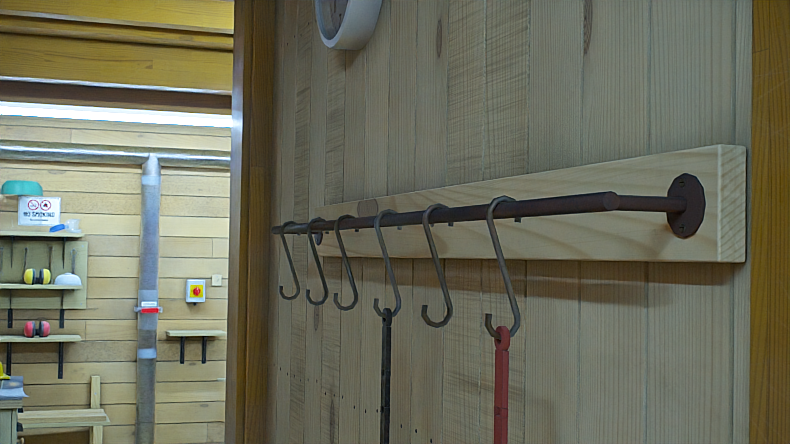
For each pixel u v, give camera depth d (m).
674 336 0.708
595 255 0.765
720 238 0.630
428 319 0.887
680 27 0.711
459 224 1.007
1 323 5.605
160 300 5.873
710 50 0.678
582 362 0.823
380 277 1.298
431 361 1.128
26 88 4.919
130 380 5.811
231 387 1.924
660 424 0.720
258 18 1.897
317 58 1.613
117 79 4.311
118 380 5.790
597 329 0.803
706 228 0.641
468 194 0.989
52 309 5.689
